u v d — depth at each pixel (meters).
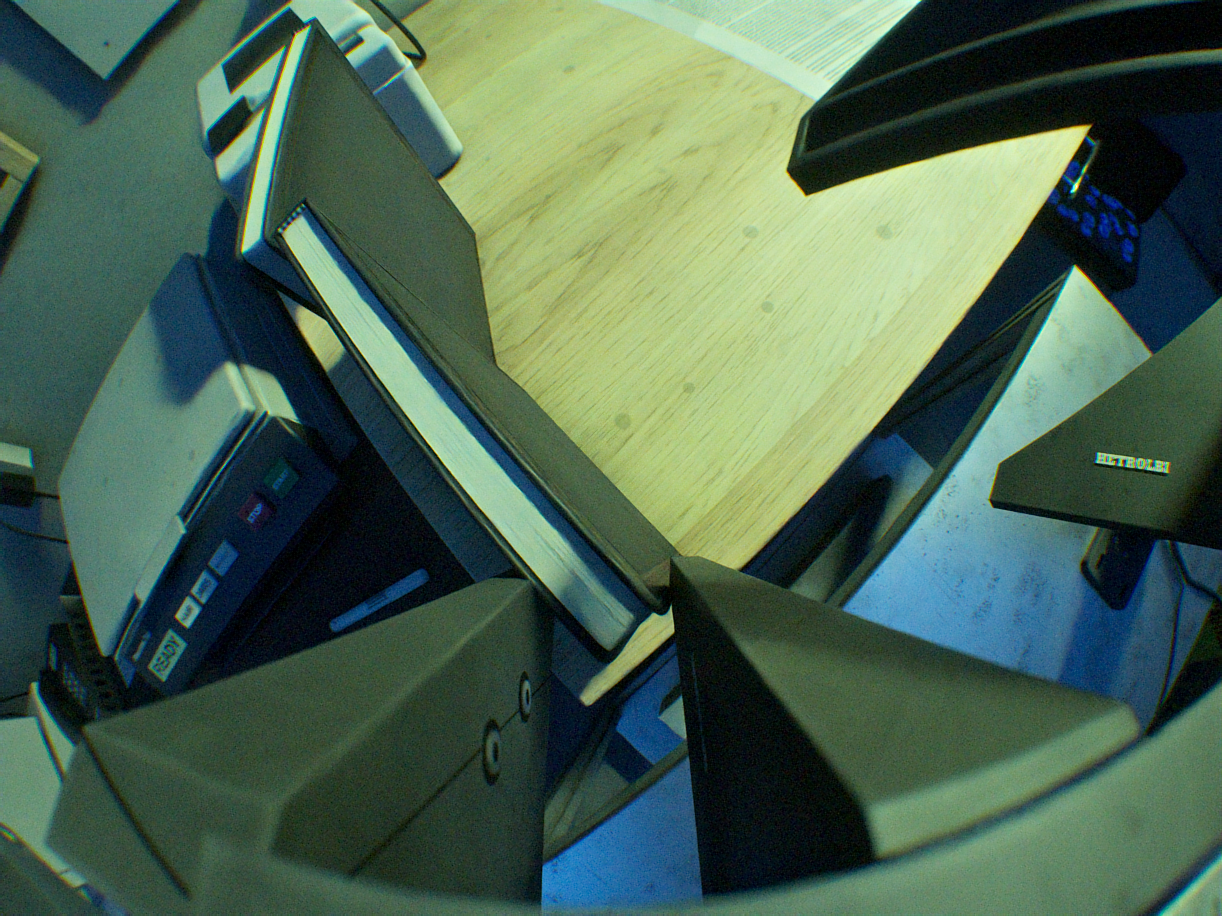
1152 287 1.033
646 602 0.084
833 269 0.304
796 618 0.050
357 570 0.480
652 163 0.340
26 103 0.166
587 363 0.318
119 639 0.356
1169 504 0.060
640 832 0.336
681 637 0.092
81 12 0.149
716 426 0.299
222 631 0.395
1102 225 1.003
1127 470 0.071
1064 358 0.345
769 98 0.338
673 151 0.340
